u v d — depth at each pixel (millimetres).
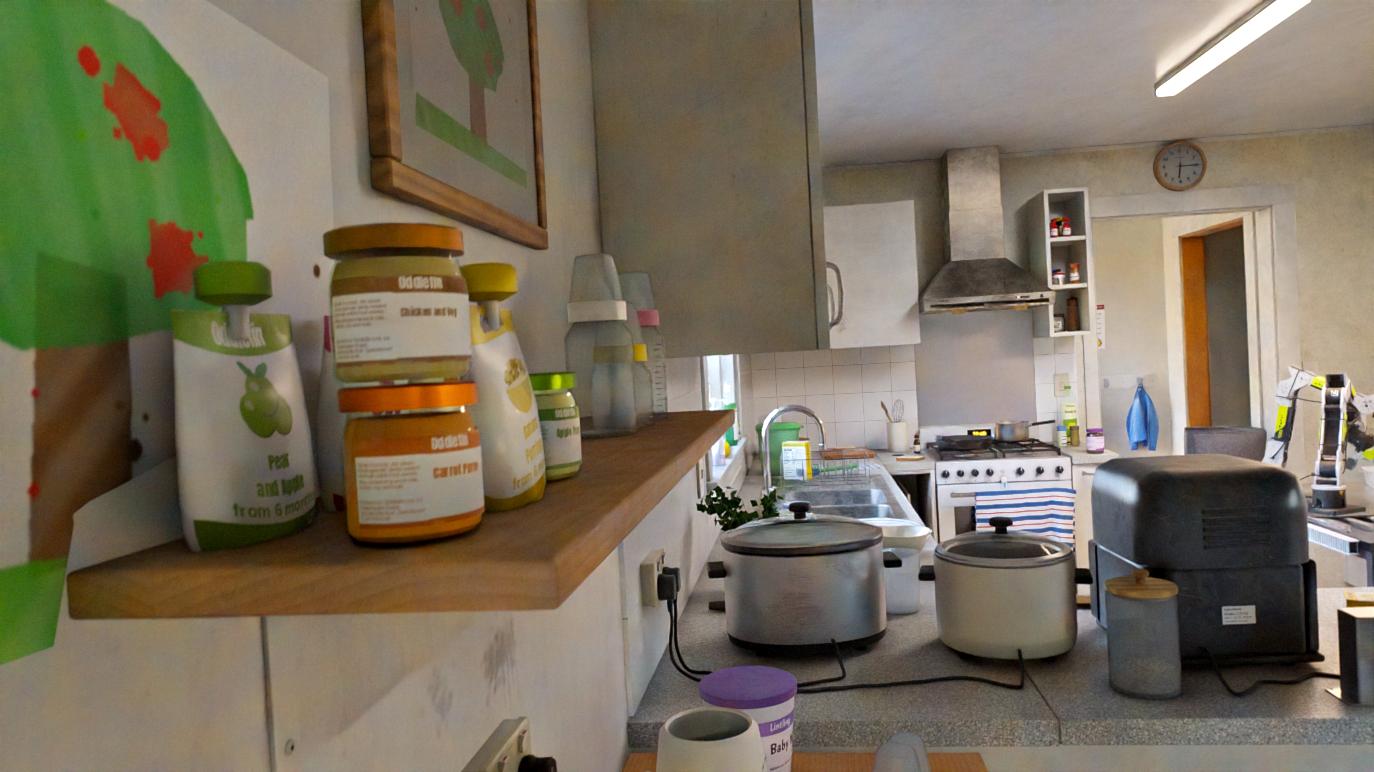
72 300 378
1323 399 3148
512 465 462
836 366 4904
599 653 1249
